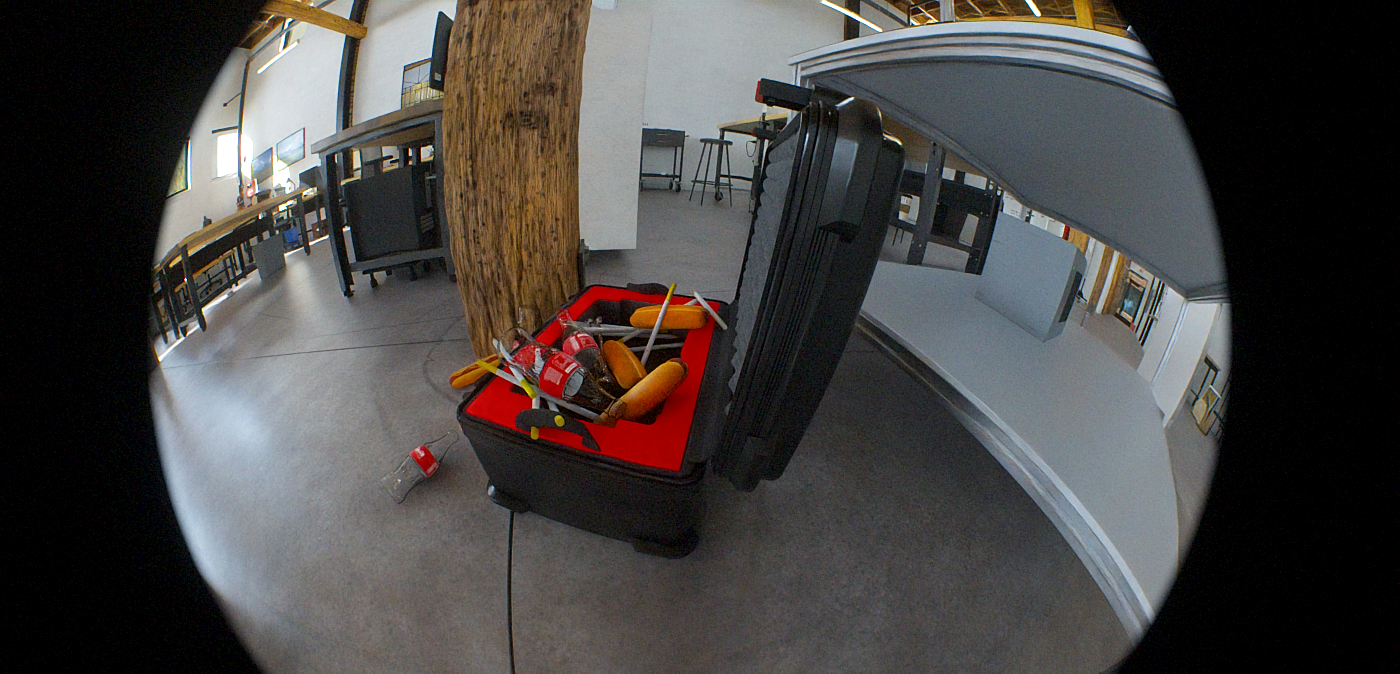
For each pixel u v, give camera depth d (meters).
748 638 0.287
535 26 0.393
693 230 2.132
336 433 0.416
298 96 1.556
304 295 0.977
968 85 0.369
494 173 0.534
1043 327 0.580
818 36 3.840
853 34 3.669
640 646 0.272
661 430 0.348
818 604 0.322
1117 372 0.491
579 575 0.345
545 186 0.580
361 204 0.880
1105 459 0.203
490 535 0.365
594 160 1.110
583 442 0.317
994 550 0.333
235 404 0.295
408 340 0.754
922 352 0.459
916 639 0.245
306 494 0.273
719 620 0.309
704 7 3.333
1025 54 0.146
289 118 1.666
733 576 0.365
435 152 0.850
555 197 0.597
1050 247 0.521
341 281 0.916
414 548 0.303
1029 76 0.204
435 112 0.766
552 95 0.488
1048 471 0.225
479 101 0.446
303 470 0.306
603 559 0.372
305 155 2.289
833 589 0.340
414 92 2.802
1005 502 0.417
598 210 1.218
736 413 0.237
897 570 0.350
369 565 0.245
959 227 1.834
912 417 0.663
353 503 0.315
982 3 2.005
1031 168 0.619
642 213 2.619
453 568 0.302
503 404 0.351
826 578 0.356
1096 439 0.246
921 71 0.416
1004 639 0.184
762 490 0.496
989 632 0.208
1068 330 0.779
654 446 0.328
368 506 0.325
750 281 0.425
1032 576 0.256
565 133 0.539
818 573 0.364
